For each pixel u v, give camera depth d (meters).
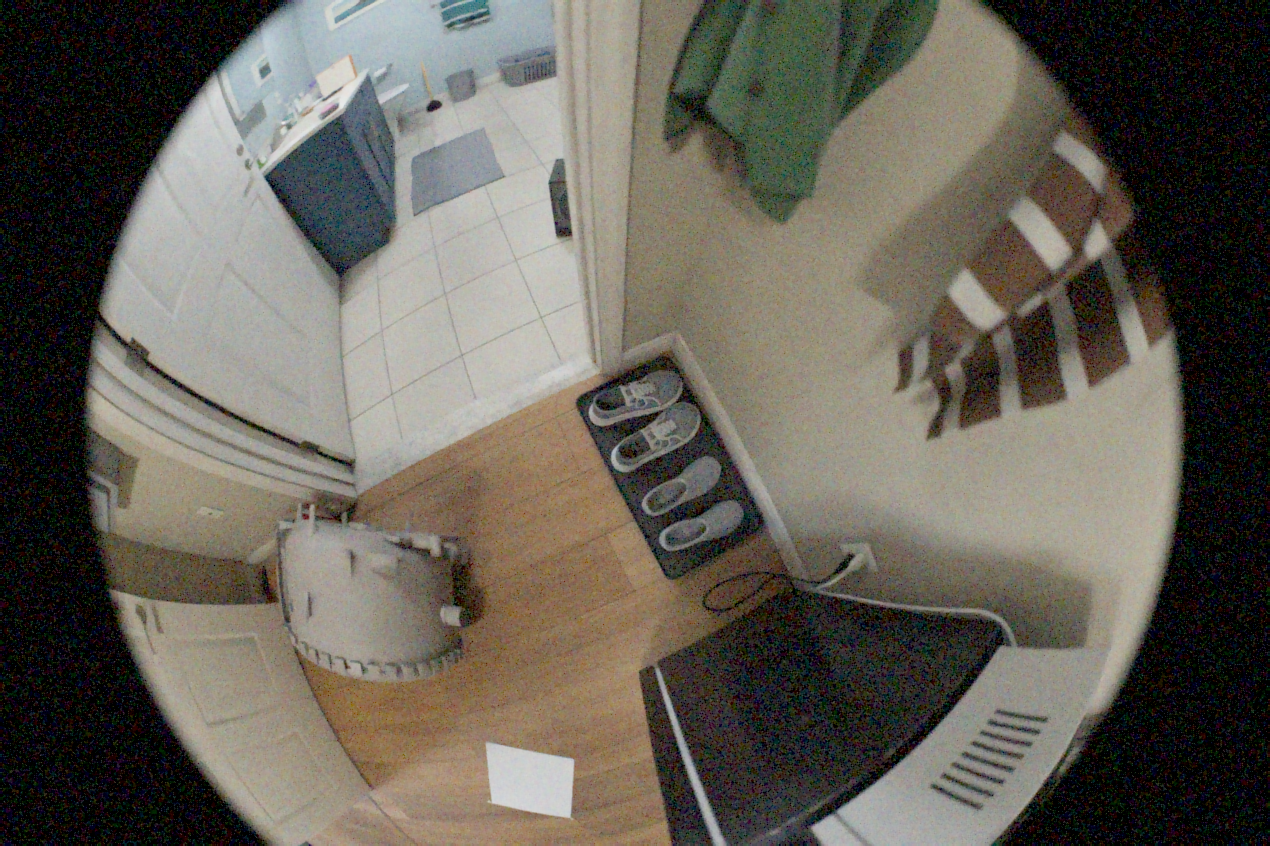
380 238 1.293
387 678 0.522
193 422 0.315
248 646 0.550
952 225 0.234
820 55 0.151
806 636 0.651
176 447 0.249
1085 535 0.127
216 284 0.380
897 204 0.292
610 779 0.843
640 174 0.506
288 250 0.803
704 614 1.027
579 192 0.547
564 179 1.074
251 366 0.573
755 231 0.581
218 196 0.269
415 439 1.117
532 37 1.569
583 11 0.191
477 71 1.698
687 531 1.076
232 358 0.484
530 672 0.950
